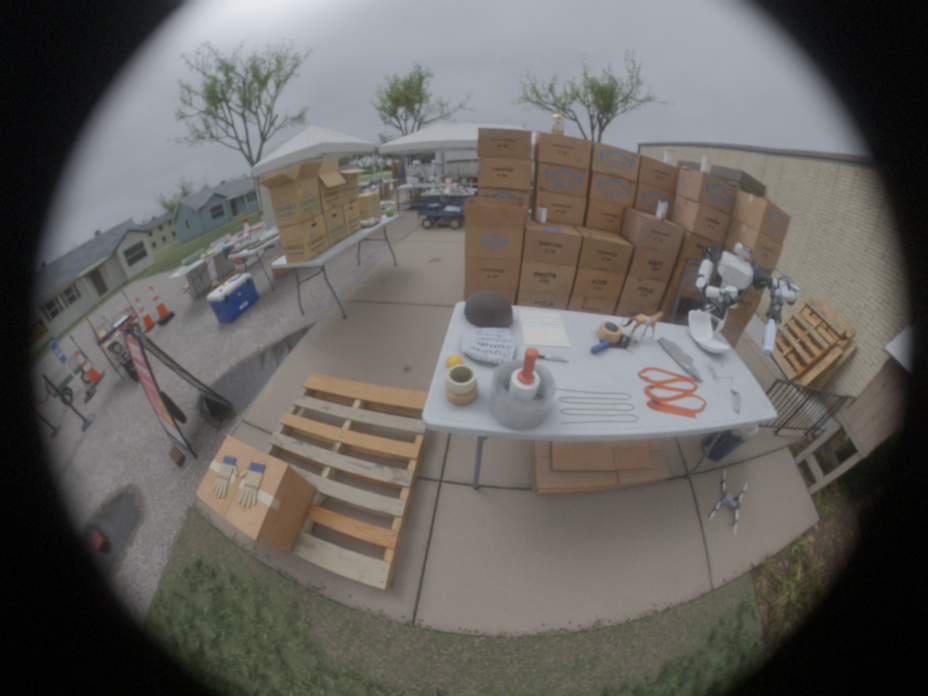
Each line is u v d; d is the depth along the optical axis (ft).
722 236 5.214
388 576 2.550
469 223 6.813
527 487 4.144
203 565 1.678
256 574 2.086
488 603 2.459
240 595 1.612
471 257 7.462
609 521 3.418
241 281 8.411
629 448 4.314
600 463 4.123
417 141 21.077
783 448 3.366
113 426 2.730
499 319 3.740
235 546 2.336
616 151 5.837
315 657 1.228
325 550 2.649
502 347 3.550
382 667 1.386
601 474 3.990
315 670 1.016
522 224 6.627
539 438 2.529
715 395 2.673
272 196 5.112
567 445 4.498
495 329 3.730
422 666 1.497
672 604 1.774
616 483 3.797
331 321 8.214
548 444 4.603
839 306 3.331
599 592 2.381
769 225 3.450
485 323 3.818
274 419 4.914
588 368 3.225
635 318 3.606
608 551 2.959
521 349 3.522
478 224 6.807
